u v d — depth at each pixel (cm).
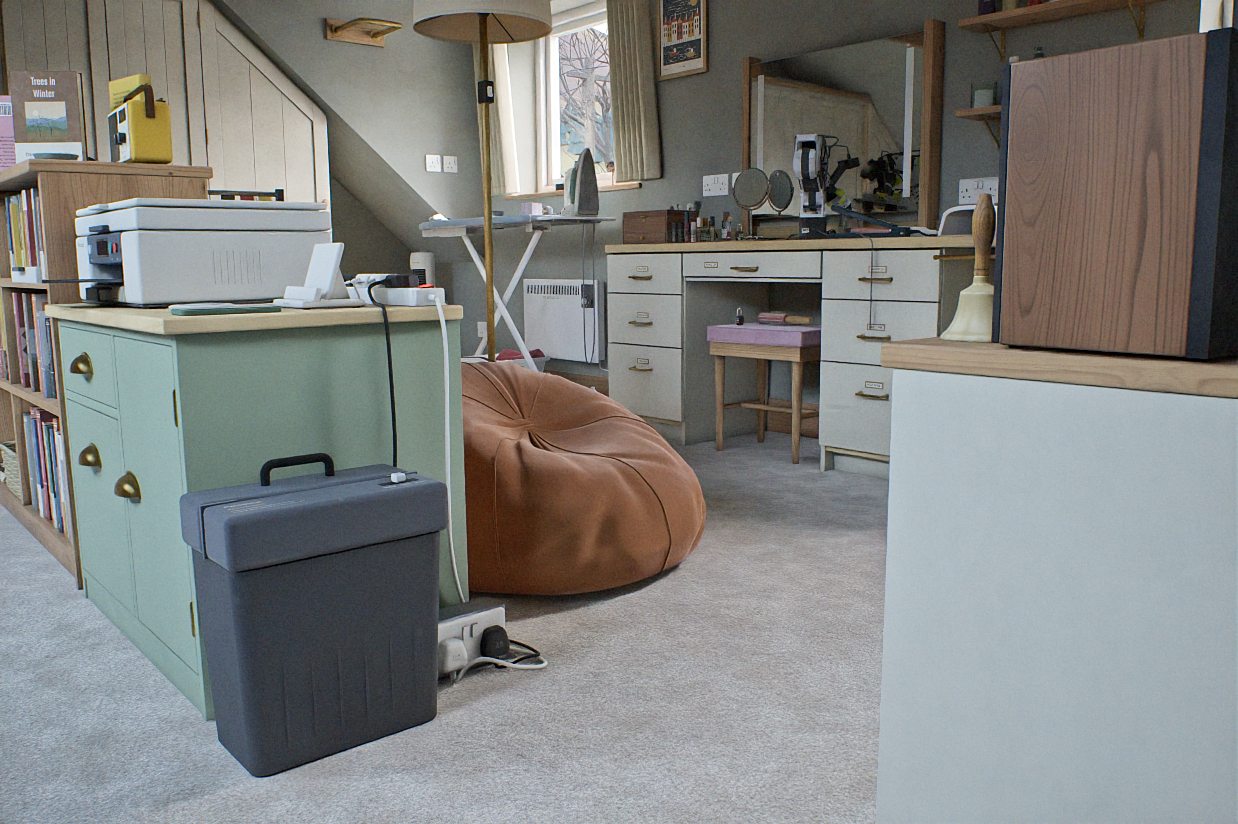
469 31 287.7
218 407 147.2
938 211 340.6
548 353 506.3
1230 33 78.8
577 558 196.9
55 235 202.3
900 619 109.1
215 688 140.7
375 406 164.2
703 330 377.5
